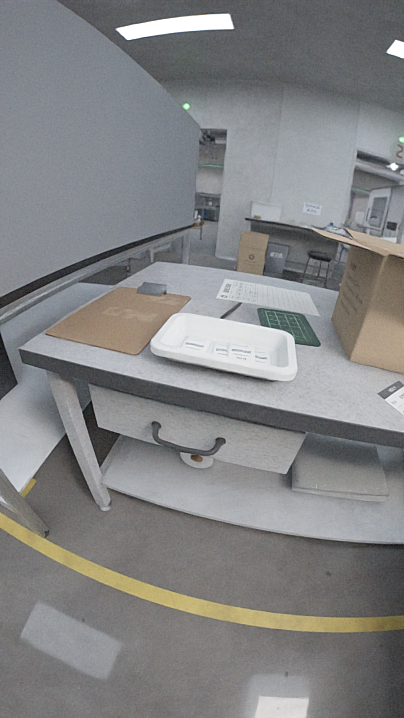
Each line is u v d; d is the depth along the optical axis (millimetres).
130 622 560
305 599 632
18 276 496
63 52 323
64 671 396
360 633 508
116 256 927
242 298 748
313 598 632
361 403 397
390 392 423
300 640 521
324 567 720
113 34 1540
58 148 471
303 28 1275
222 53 2016
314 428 380
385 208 4747
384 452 929
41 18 216
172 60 2240
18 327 1485
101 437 1153
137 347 480
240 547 794
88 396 1038
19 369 1139
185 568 724
